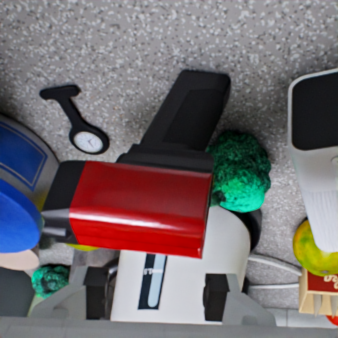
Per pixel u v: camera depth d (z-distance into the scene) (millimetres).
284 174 459
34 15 328
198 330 149
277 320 763
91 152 451
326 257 481
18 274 800
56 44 349
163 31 329
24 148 426
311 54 332
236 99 379
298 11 304
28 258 630
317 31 315
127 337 141
